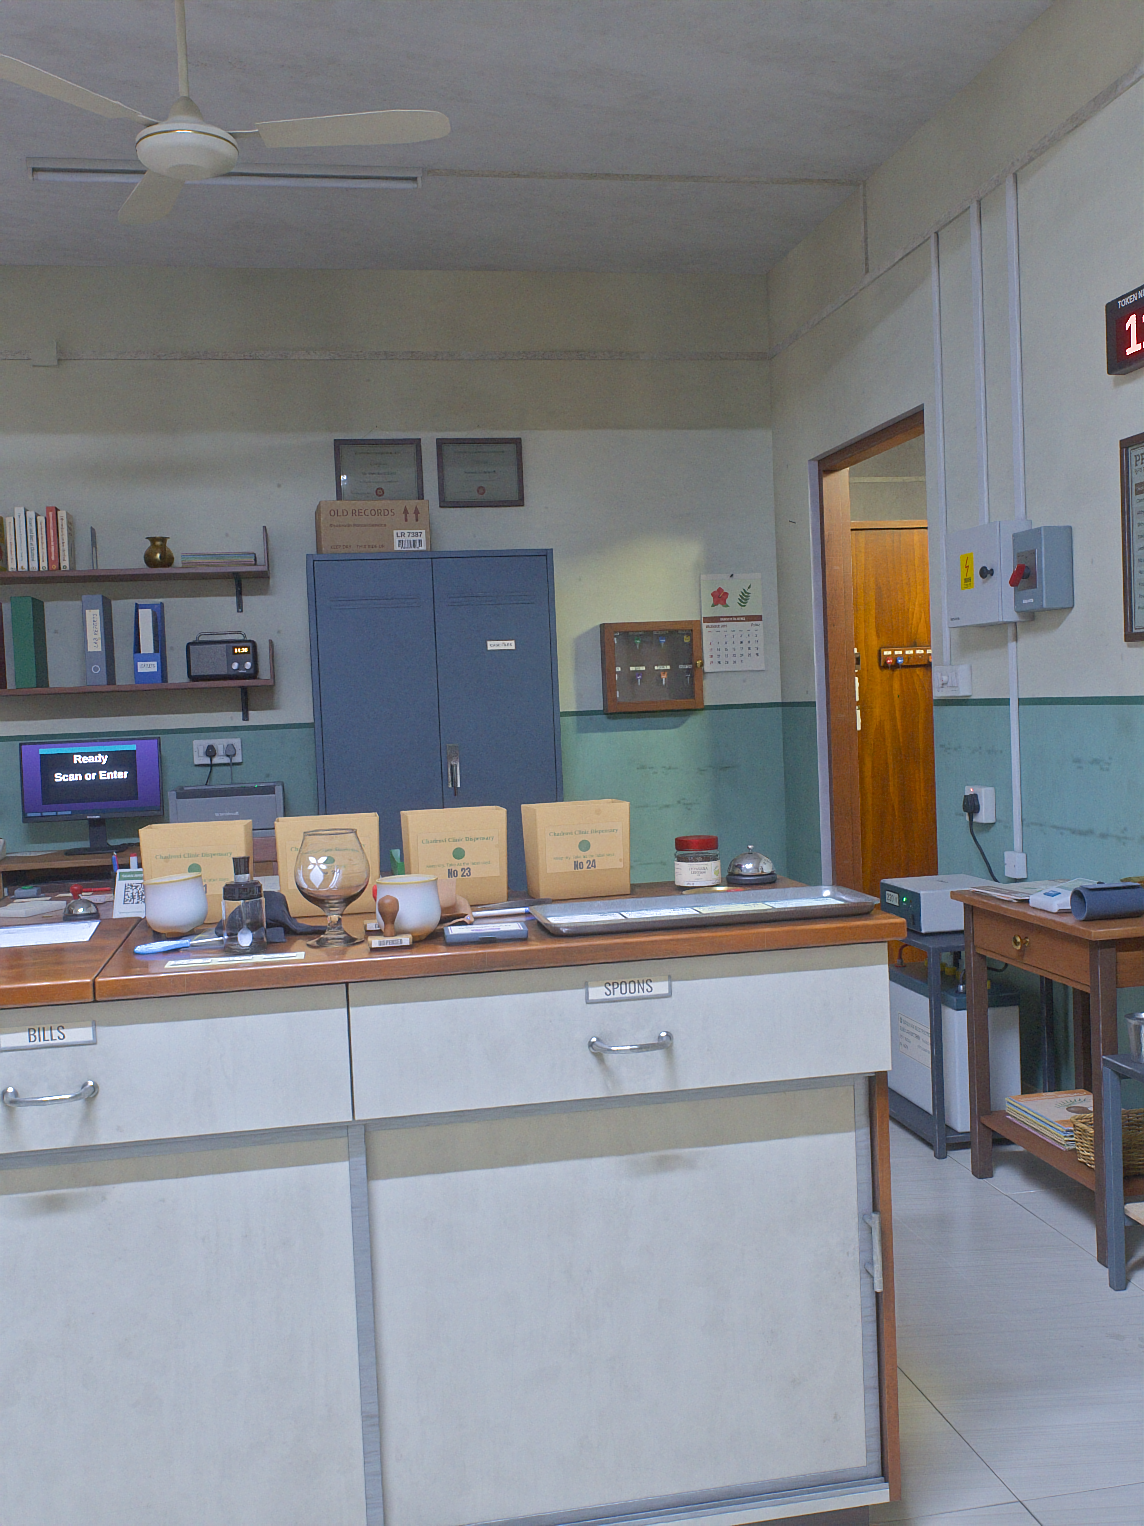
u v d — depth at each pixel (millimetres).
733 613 5880
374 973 1831
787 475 5729
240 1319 1863
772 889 2159
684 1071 1932
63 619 5410
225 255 5329
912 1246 3155
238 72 3811
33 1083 1778
